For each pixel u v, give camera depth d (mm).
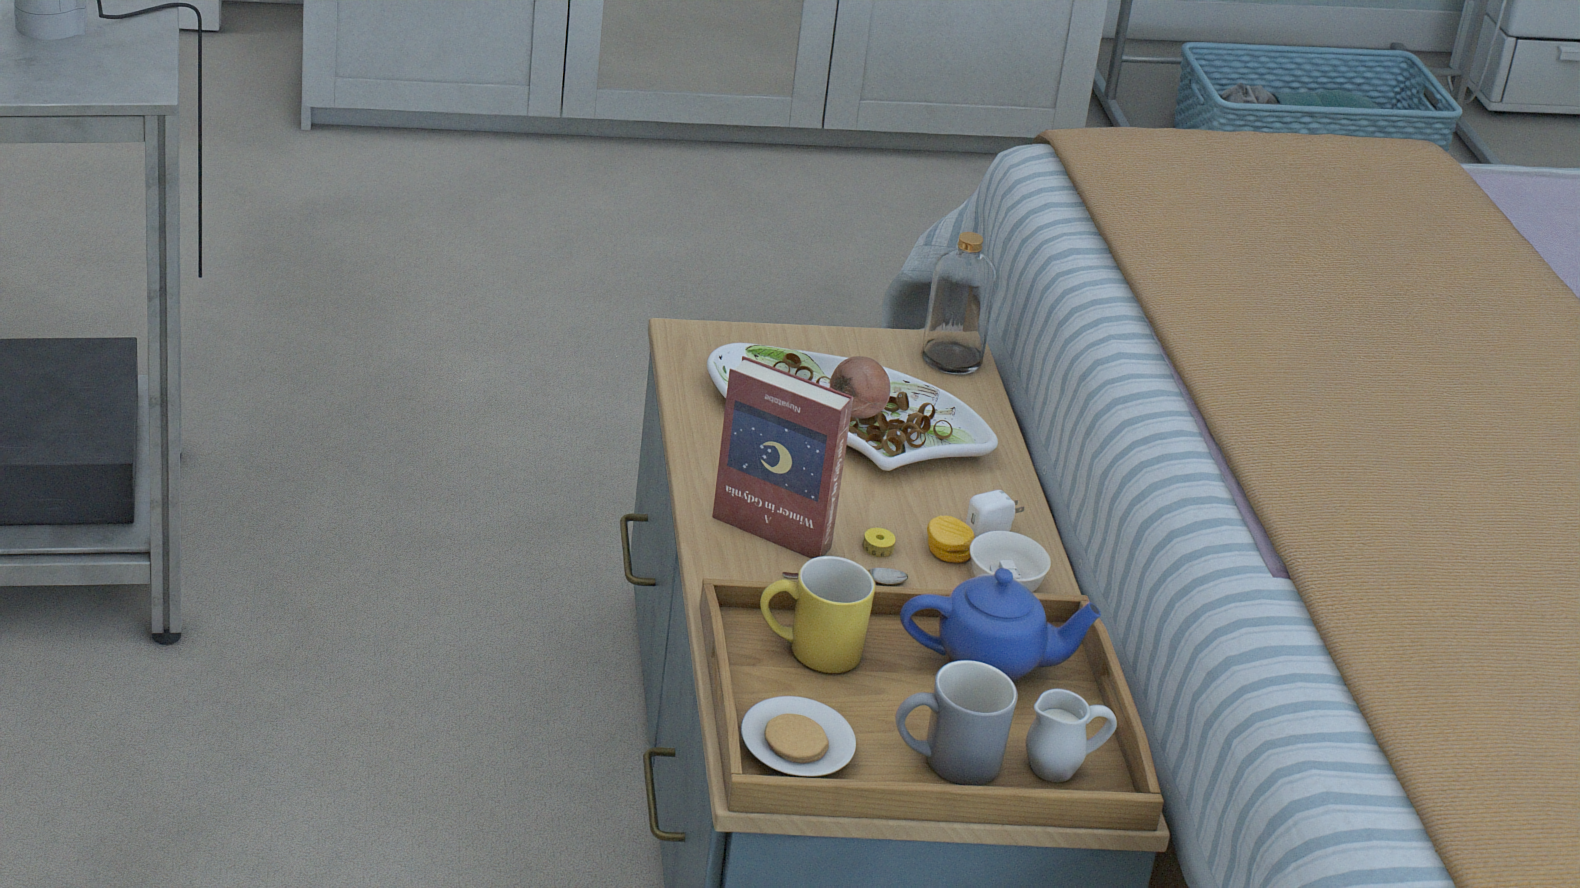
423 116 4472
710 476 2729
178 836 2789
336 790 2866
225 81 4650
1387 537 2333
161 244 2851
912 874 2263
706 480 2722
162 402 2949
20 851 2761
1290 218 2933
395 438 3550
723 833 2274
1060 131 3162
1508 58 4559
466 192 4257
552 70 4359
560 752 2934
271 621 3155
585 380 3705
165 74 2833
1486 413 2540
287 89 4623
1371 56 4458
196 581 3229
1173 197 2974
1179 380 2628
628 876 2744
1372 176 3038
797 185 4306
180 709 2993
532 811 2839
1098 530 2580
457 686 3043
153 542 3032
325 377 3698
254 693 3023
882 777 2266
